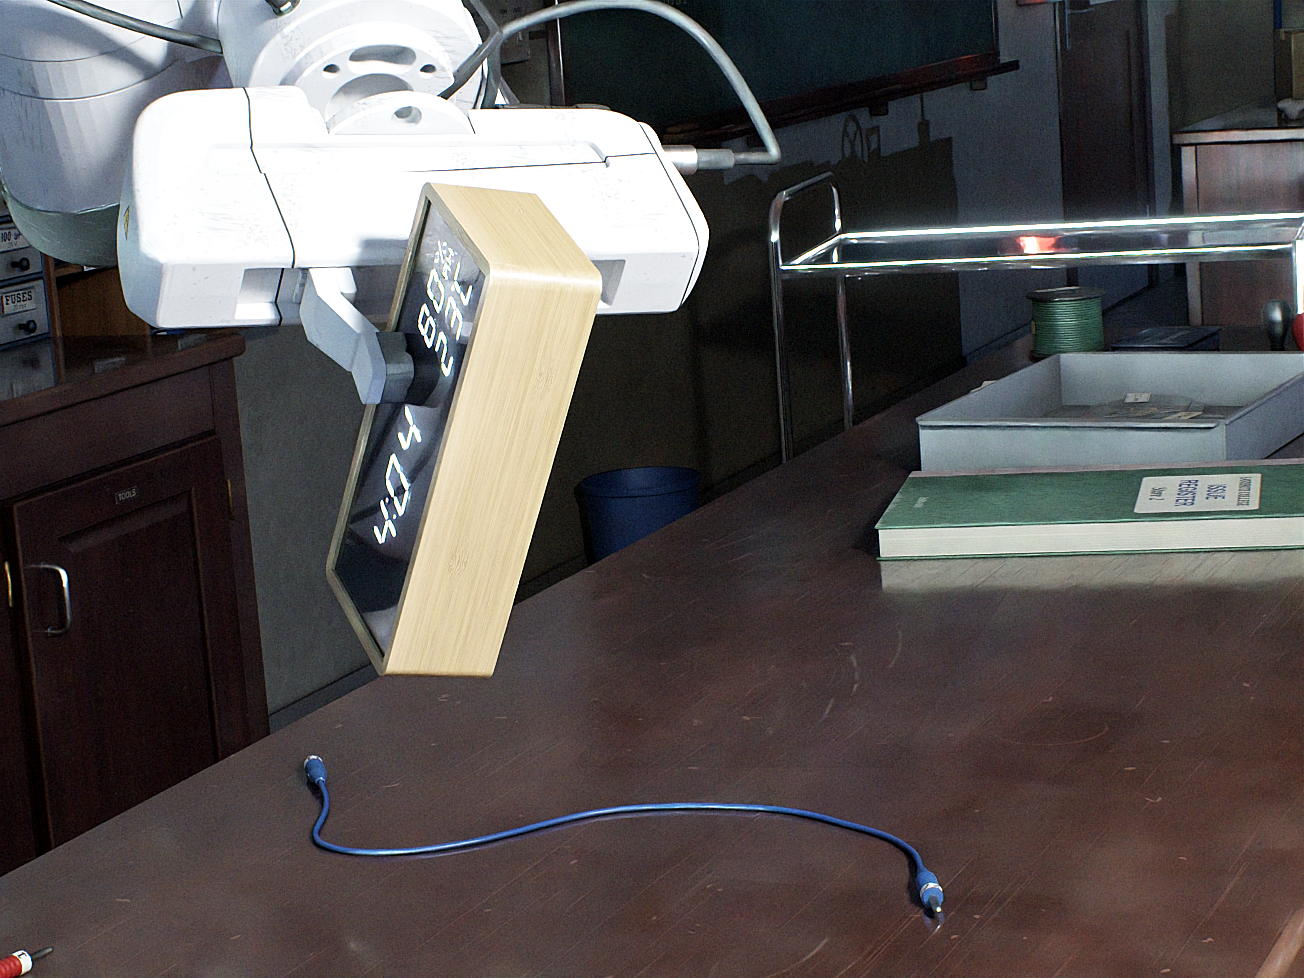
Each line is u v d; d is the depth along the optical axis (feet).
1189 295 20.108
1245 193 19.833
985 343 29.468
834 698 5.751
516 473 3.169
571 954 4.408
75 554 12.112
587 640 6.378
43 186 3.794
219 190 3.288
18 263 13.327
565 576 20.563
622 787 5.255
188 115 3.330
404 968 4.401
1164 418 8.161
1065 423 7.669
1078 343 9.818
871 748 5.385
